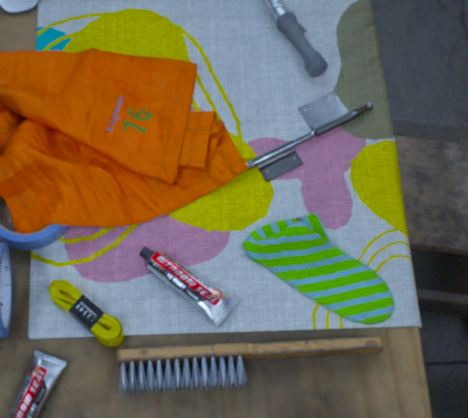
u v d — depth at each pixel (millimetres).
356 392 875
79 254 930
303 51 1013
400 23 2022
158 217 948
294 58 1031
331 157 979
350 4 1061
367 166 974
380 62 1034
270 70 1024
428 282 1770
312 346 869
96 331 876
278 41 1040
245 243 927
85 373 881
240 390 875
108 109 972
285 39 1041
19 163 930
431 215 1281
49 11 1055
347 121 989
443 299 1524
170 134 969
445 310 1566
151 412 866
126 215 939
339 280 918
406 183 1302
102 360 886
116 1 1061
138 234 940
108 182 942
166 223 945
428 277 1774
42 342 893
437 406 1670
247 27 1048
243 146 983
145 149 960
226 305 896
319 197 959
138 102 995
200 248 934
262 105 1005
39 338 894
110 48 1034
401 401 872
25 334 896
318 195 960
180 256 930
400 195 965
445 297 1526
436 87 1954
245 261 928
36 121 977
